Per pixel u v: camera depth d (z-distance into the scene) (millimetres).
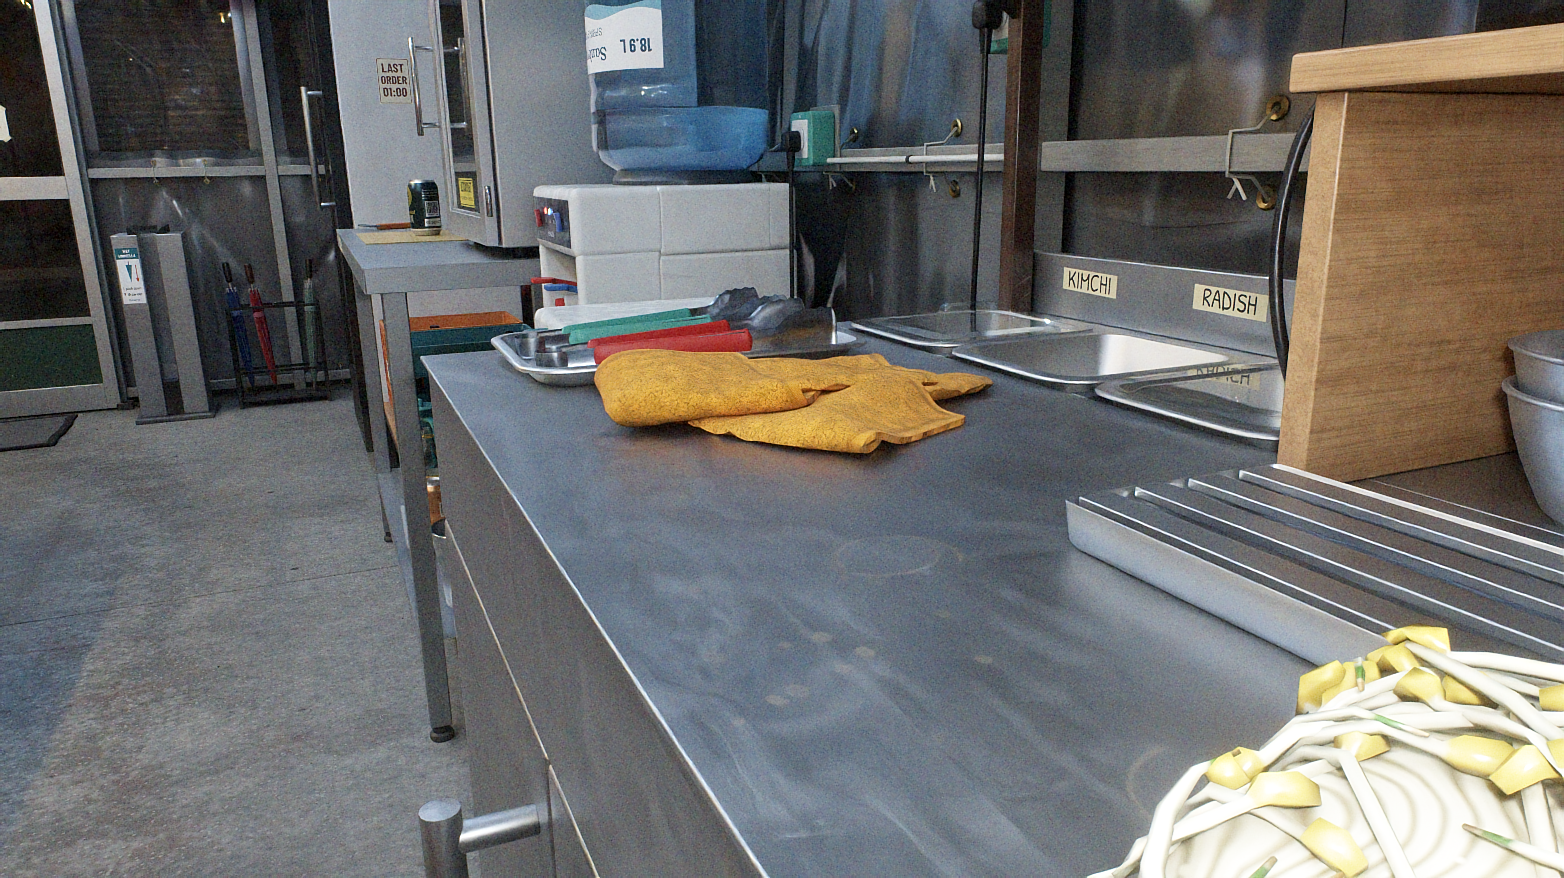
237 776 1828
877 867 233
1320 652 316
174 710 2056
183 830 1681
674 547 430
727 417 611
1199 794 159
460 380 775
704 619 362
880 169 1400
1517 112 487
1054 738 284
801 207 1746
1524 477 504
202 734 1967
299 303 4648
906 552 421
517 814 583
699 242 1511
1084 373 885
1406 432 508
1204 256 974
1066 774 268
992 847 240
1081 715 296
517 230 1780
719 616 364
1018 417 637
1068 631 348
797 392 604
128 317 4328
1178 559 364
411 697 2091
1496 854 137
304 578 2710
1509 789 143
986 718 295
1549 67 362
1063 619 357
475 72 1706
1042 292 1057
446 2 2051
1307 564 394
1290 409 488
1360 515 401
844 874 231
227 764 1866
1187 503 409
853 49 1545
